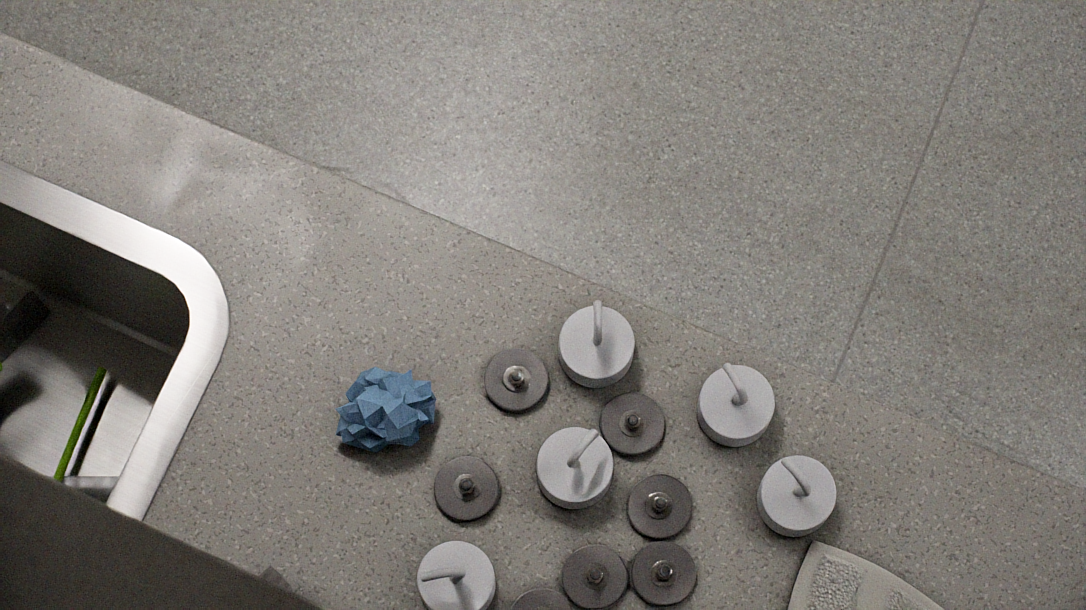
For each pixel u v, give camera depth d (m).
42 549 0.531
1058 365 2.302
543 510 1.323
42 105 1.409
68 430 1.541
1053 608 1.302
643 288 2.330
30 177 1.390
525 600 1.299
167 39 2.424
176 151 1.398
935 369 2.301
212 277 1.368
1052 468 2.266
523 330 1.359
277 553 1.314
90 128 1.403
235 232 1.380
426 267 1.372
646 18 2.431
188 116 1.406
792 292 2.328
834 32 2.426
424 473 1.330
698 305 2.324
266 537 1.317
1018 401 2.289
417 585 1.284
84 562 0.530
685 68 2.411
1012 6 2.438
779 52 2.418
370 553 1.314
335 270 1.372
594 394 1.346
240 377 1.350
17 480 0.536
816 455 1.334
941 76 2.409
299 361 1.353
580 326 1.334
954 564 1.311
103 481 1.511
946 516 1.321
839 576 1.304
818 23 2.429
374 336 1.358
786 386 1.348
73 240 1.391
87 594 0.527
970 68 2.413
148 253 1.373
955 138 2.385
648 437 1.331
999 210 2.358
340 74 2.409
